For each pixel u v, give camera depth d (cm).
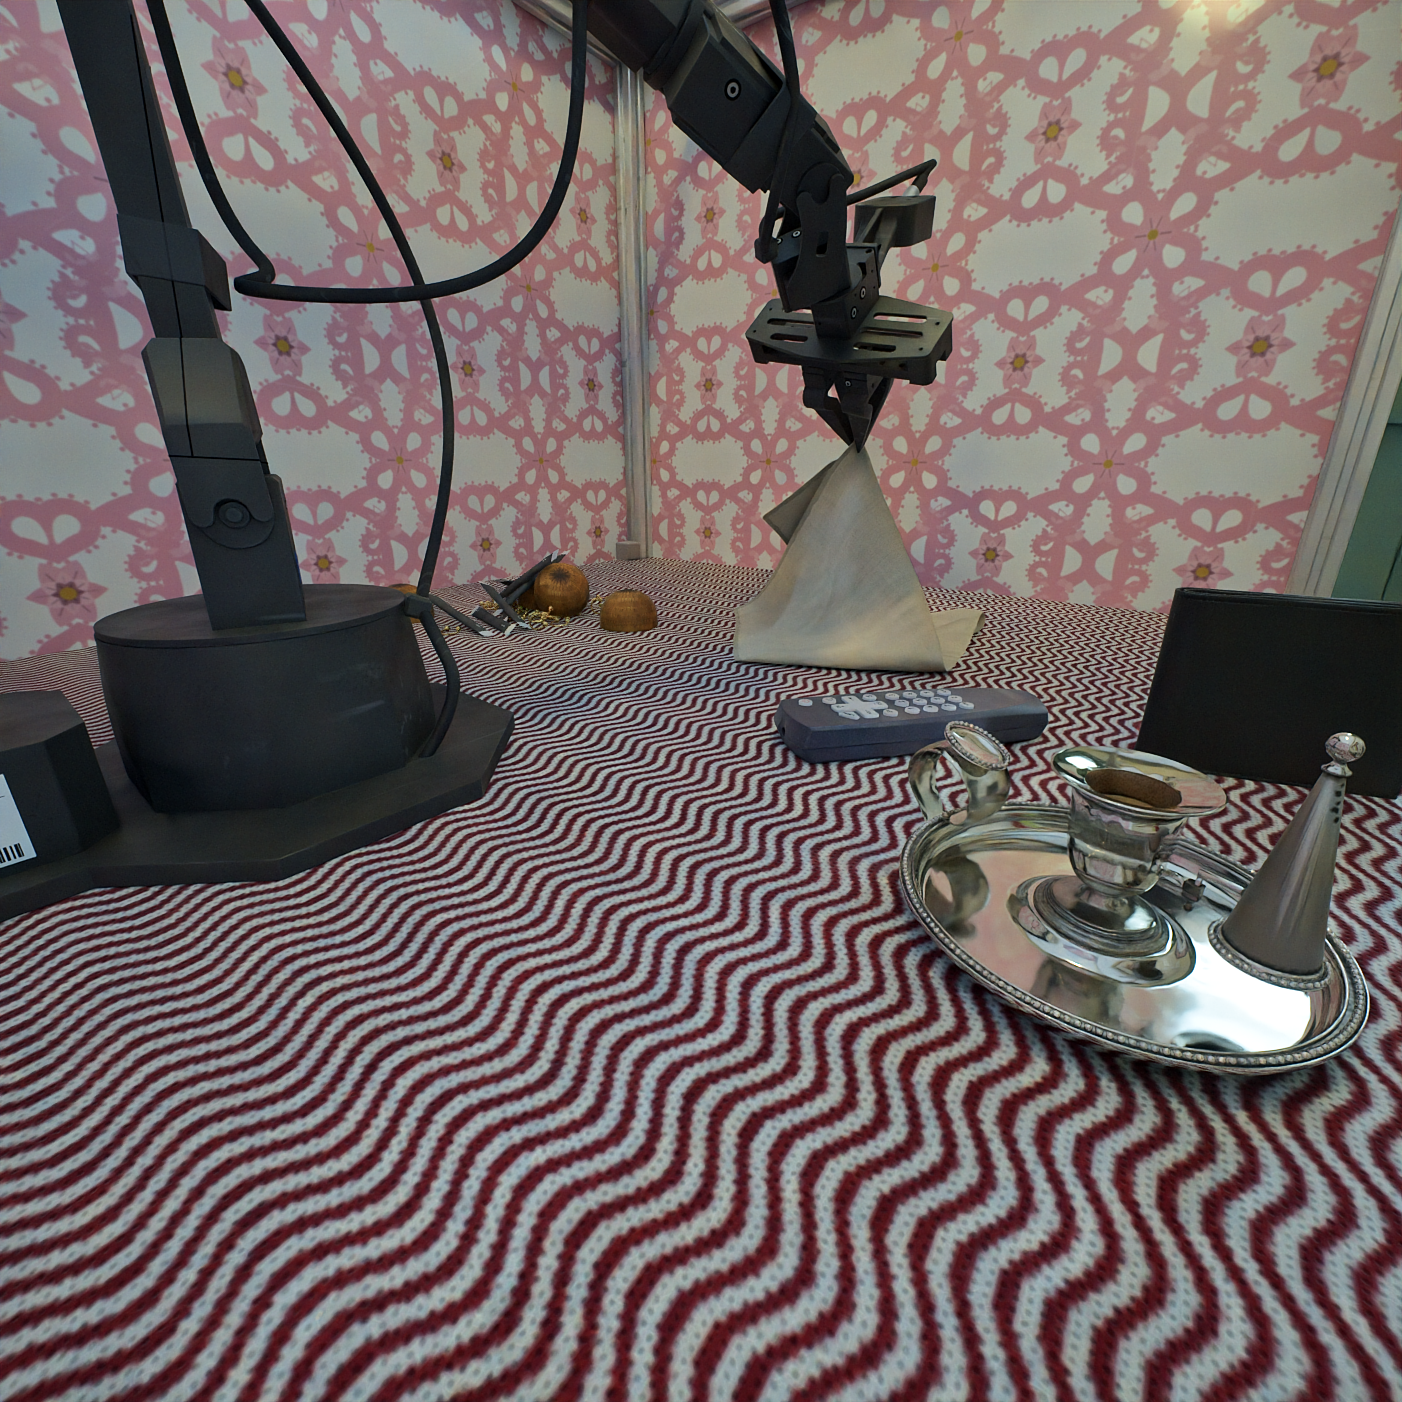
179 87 27.4
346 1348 11.1
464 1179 13.9
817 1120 15.2
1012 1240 12.8
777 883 23.9
